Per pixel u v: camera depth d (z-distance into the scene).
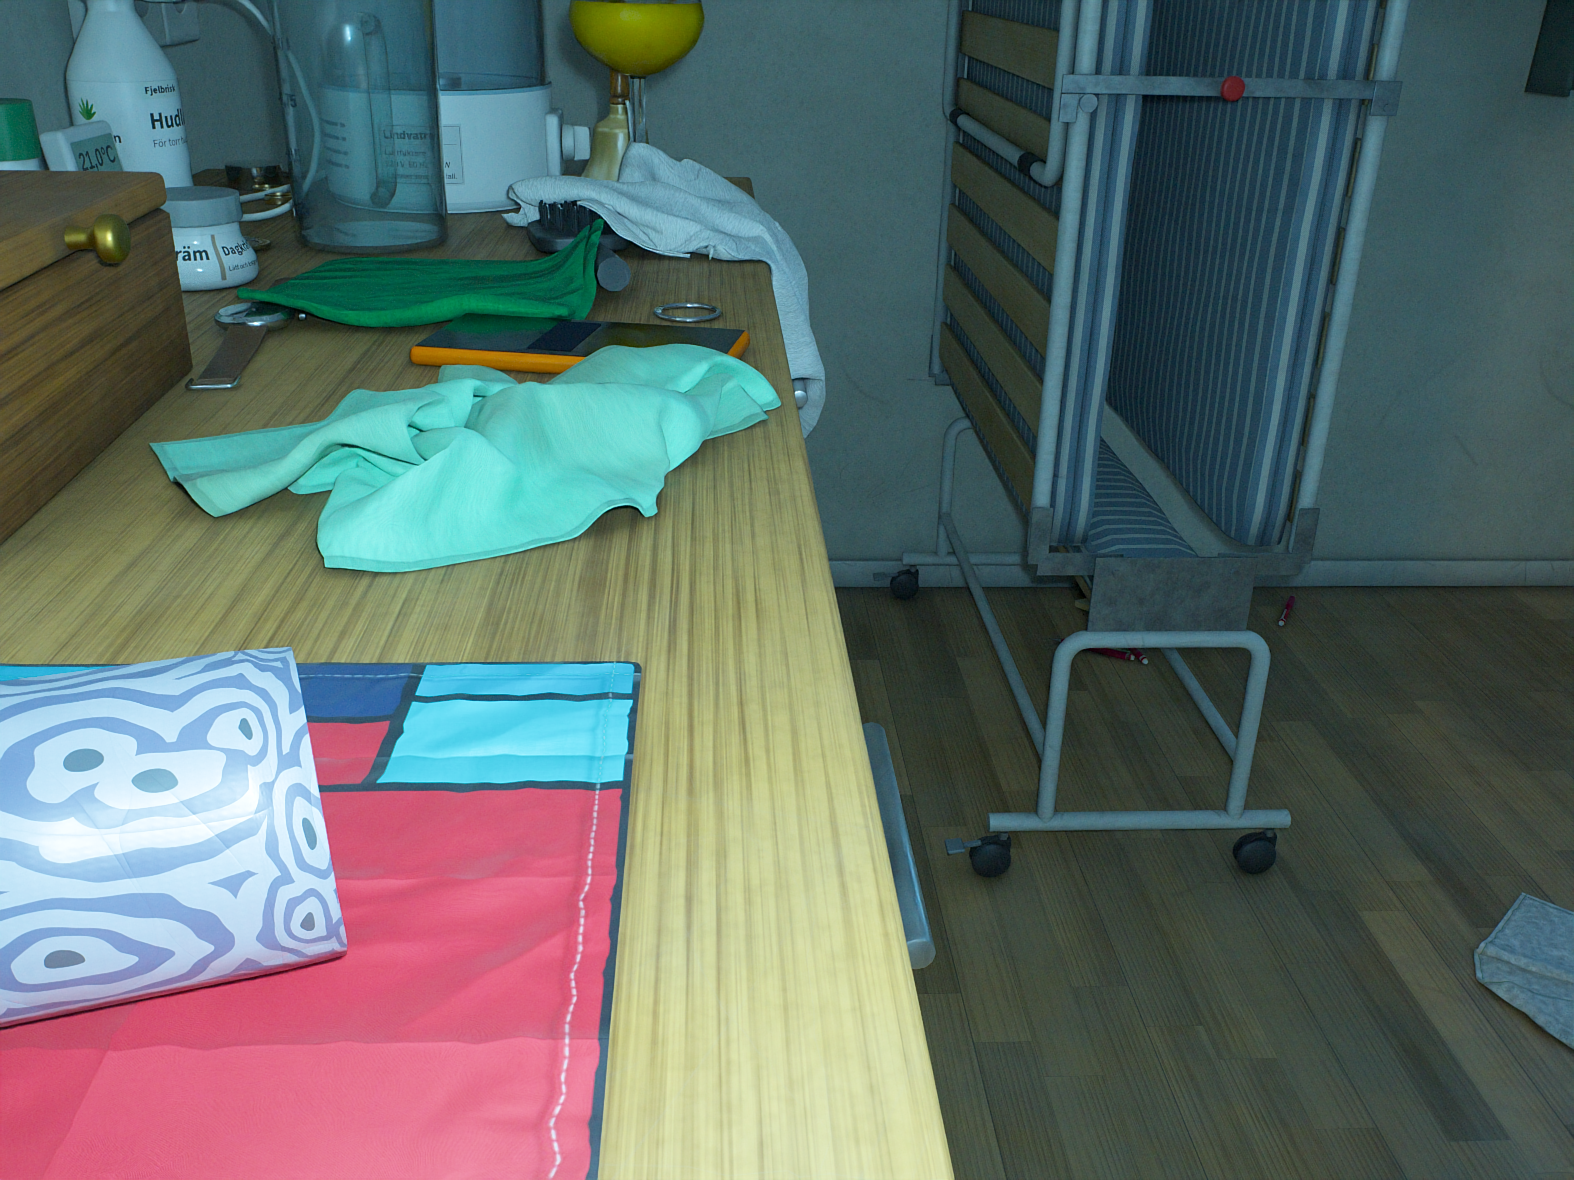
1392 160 2.344
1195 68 1.787
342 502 0.492
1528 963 1.635
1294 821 1.921
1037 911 1.727
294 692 0.258
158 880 0.241
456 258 0.924
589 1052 0.261
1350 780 2.021
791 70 2.235
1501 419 2.544
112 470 0.543
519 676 0.396
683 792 0.345
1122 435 2.516
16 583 0.447
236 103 1.397
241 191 1.148
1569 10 2.039
